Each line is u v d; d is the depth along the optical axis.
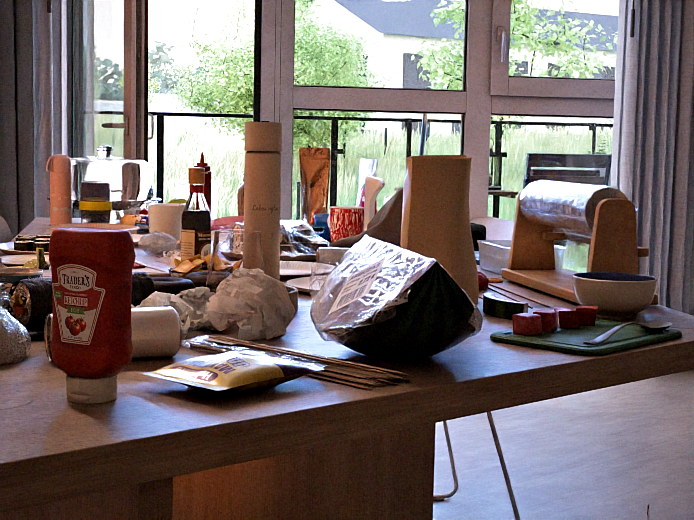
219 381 1.147
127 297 1.131
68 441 0.988
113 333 1.114
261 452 1.092
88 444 0.979
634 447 4.005
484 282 2.042
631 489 3.515
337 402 1.156
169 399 1.153
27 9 4.676
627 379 1.477
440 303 1.265
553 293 1.968
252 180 1.878
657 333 1.584
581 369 1.411
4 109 4.678
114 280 1.109
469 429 4.207
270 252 1.891
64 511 1.358
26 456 0.939
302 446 1.125
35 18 4.726
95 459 0.975
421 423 1.233
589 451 3.941
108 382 1.134
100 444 0.980
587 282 1.727
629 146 5.235
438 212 1.814
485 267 2.436
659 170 5.276
